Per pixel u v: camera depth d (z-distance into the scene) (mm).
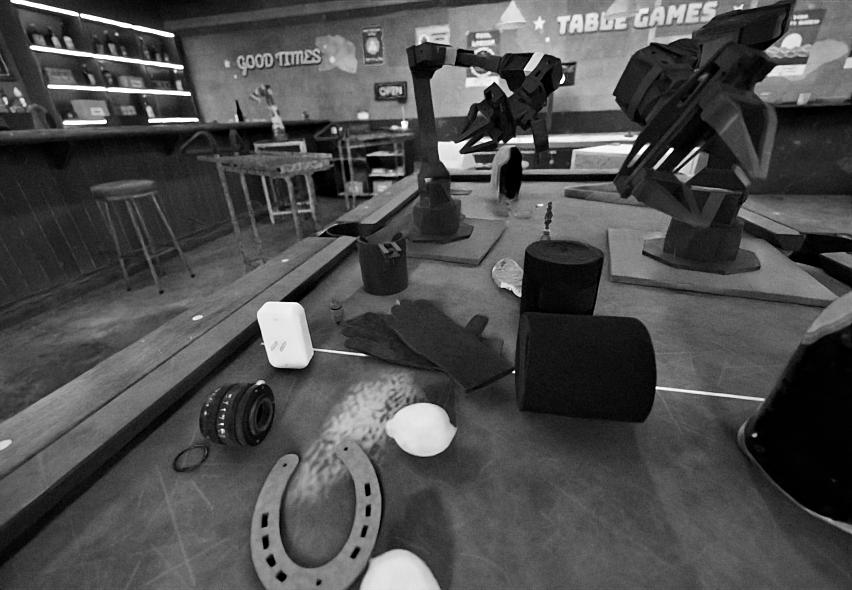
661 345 524
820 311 590
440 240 926
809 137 4189
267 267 756
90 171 2569
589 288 524
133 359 475
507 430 395
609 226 1056
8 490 309
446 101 4890
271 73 5253
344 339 571
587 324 375
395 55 4789
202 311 589
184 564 287
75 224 2500
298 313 470
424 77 874
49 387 1669
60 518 326
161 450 389
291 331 473
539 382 357
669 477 338
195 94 5654
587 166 2081
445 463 361
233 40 5174
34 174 2267
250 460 373
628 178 390
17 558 296
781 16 495
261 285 674
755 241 853
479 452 371
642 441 375
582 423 400
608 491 328
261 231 3917
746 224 945
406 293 710
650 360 341
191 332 531
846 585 258
